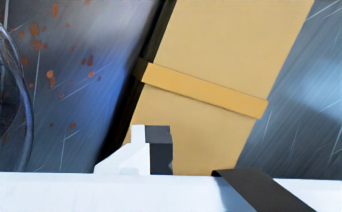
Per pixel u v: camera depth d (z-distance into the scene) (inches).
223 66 8.55
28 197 3.44
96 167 4.35
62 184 3.57
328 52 9.66
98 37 8.56
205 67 8.48
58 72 8.65
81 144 9.30
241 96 8.82
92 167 9.54
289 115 10.04
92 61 8.66
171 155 4.92
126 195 3.33
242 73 8.68
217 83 8.65
